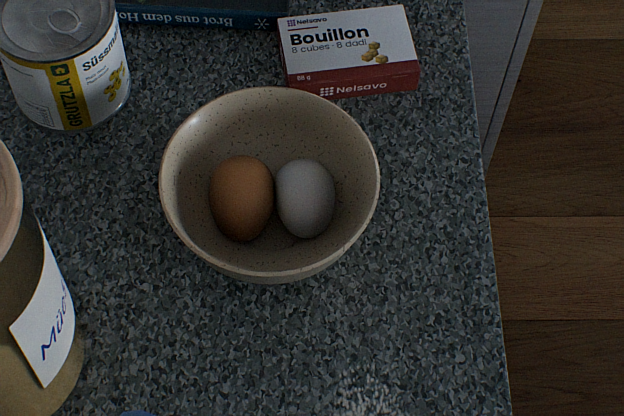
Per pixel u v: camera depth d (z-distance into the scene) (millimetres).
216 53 771
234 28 779
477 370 650
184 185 683
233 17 767
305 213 660
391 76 738
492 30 1276
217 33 780
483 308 672
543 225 1753
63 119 717
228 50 772
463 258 690
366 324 664
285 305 670
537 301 1682
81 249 687
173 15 768
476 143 736
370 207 644
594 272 1710
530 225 1752
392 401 639
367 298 674
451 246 694
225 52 771
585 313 1673
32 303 523
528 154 1823
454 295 676
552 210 1768
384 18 760
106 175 716
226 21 771
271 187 672
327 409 636
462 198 713
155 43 774
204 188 694
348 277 681
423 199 712
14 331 519
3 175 484
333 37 750
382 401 639
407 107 750
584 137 1844
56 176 715
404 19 760
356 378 646
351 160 688
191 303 669
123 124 737
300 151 709
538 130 1849
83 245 689
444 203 710
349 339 659
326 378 646
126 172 717
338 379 646
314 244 678
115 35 693
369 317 667
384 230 699
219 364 649
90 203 705
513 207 1769
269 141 711
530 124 1855
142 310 666
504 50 1311
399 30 755
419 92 757
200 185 693
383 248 692
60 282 574
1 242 467
